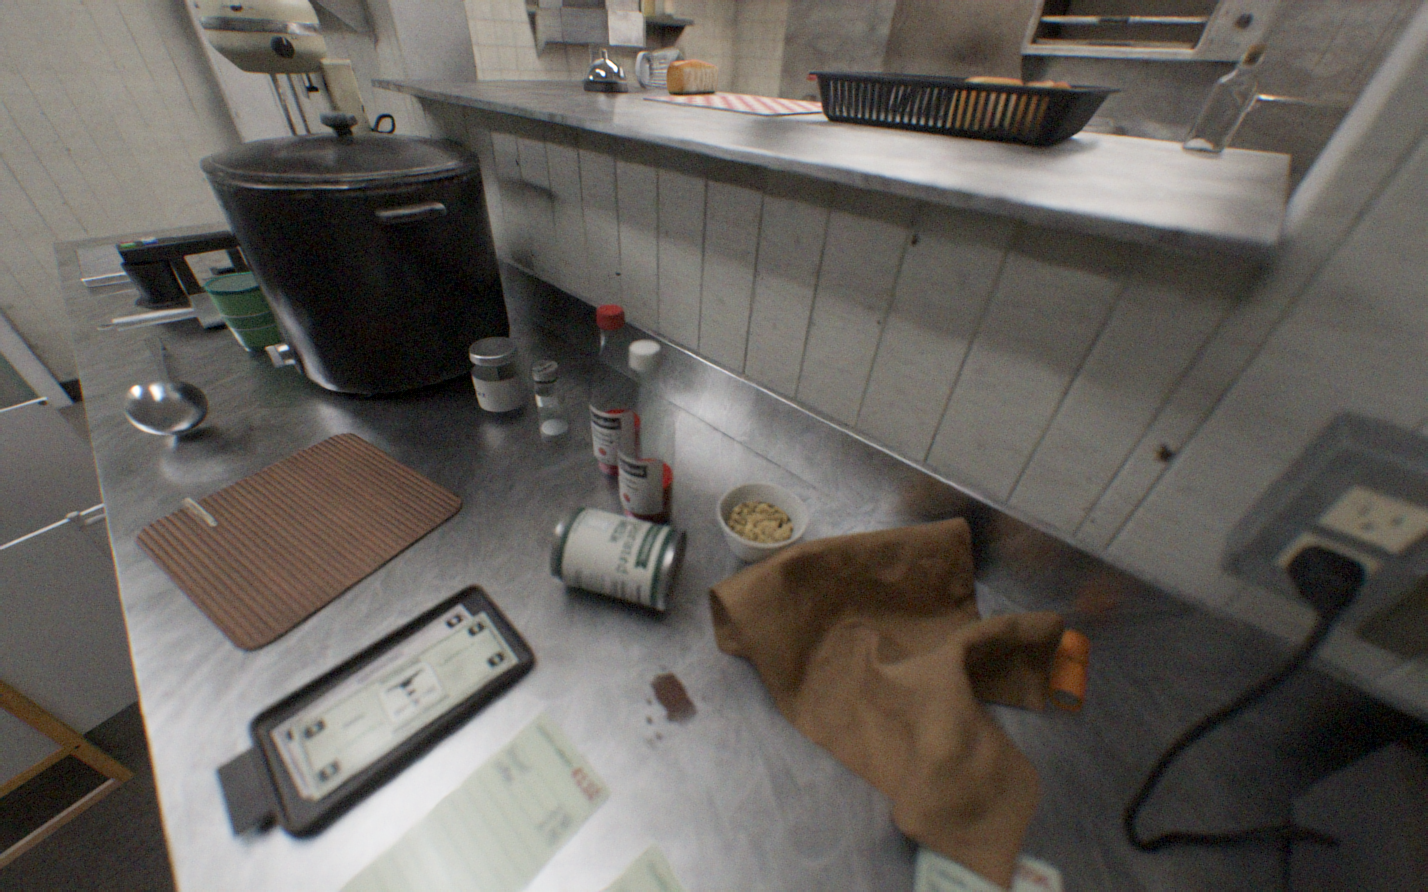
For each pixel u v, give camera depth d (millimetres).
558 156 781
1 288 1970
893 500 586
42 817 1079
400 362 750
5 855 1009
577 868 346
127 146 2038
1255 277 335
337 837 354
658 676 455
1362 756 383
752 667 465
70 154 1950
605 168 719
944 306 476
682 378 765
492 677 441
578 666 459
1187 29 2353
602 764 397
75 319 945
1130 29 2473
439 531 577
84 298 1018
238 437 694
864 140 554
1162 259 360
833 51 3464
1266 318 337
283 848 348
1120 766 412
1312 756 405
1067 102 531
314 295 672
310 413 745
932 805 344
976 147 548
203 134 2169
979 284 448
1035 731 431
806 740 418
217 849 346
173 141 2118
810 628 474
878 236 492
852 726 426
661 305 755
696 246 660
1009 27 2801
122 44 1923
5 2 1719
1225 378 363
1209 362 365
